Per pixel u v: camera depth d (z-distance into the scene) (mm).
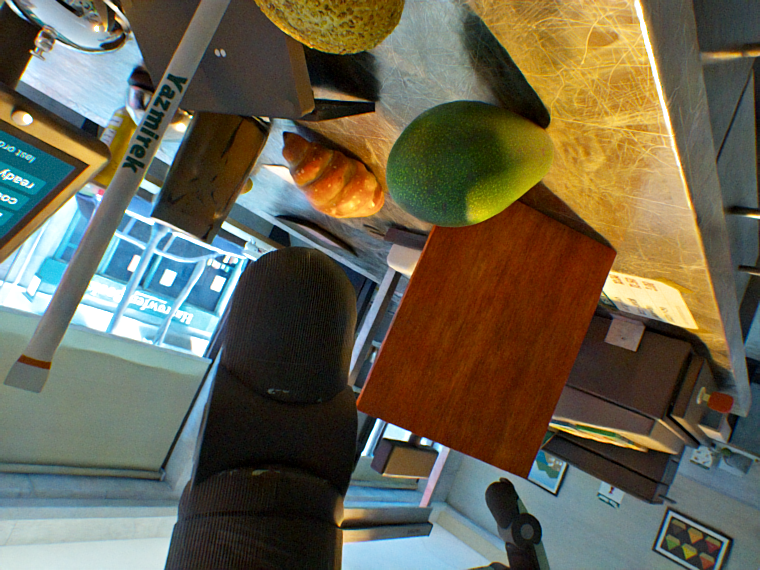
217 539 68
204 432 74
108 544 2835
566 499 5012
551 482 5129
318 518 75
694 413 643
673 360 602
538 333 407
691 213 309
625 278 482
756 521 4135
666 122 235
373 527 993
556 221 411
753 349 3815
